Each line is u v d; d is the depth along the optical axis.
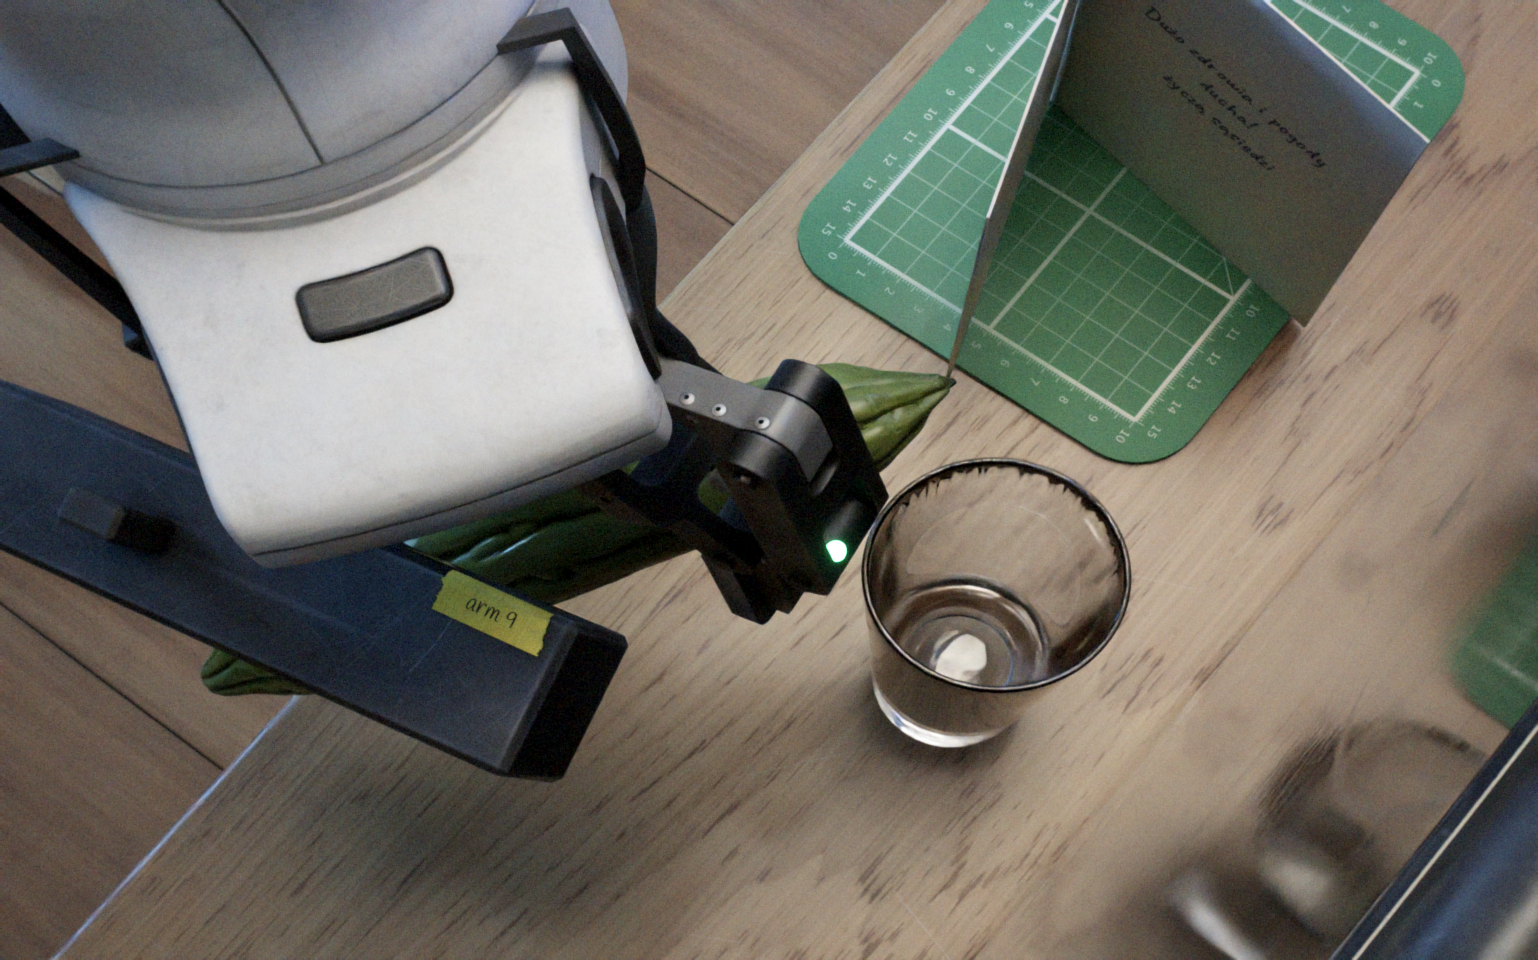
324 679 0.433
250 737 1.245
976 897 0.707
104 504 0.432
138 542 0.438
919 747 0.720
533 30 0.360
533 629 0.423
